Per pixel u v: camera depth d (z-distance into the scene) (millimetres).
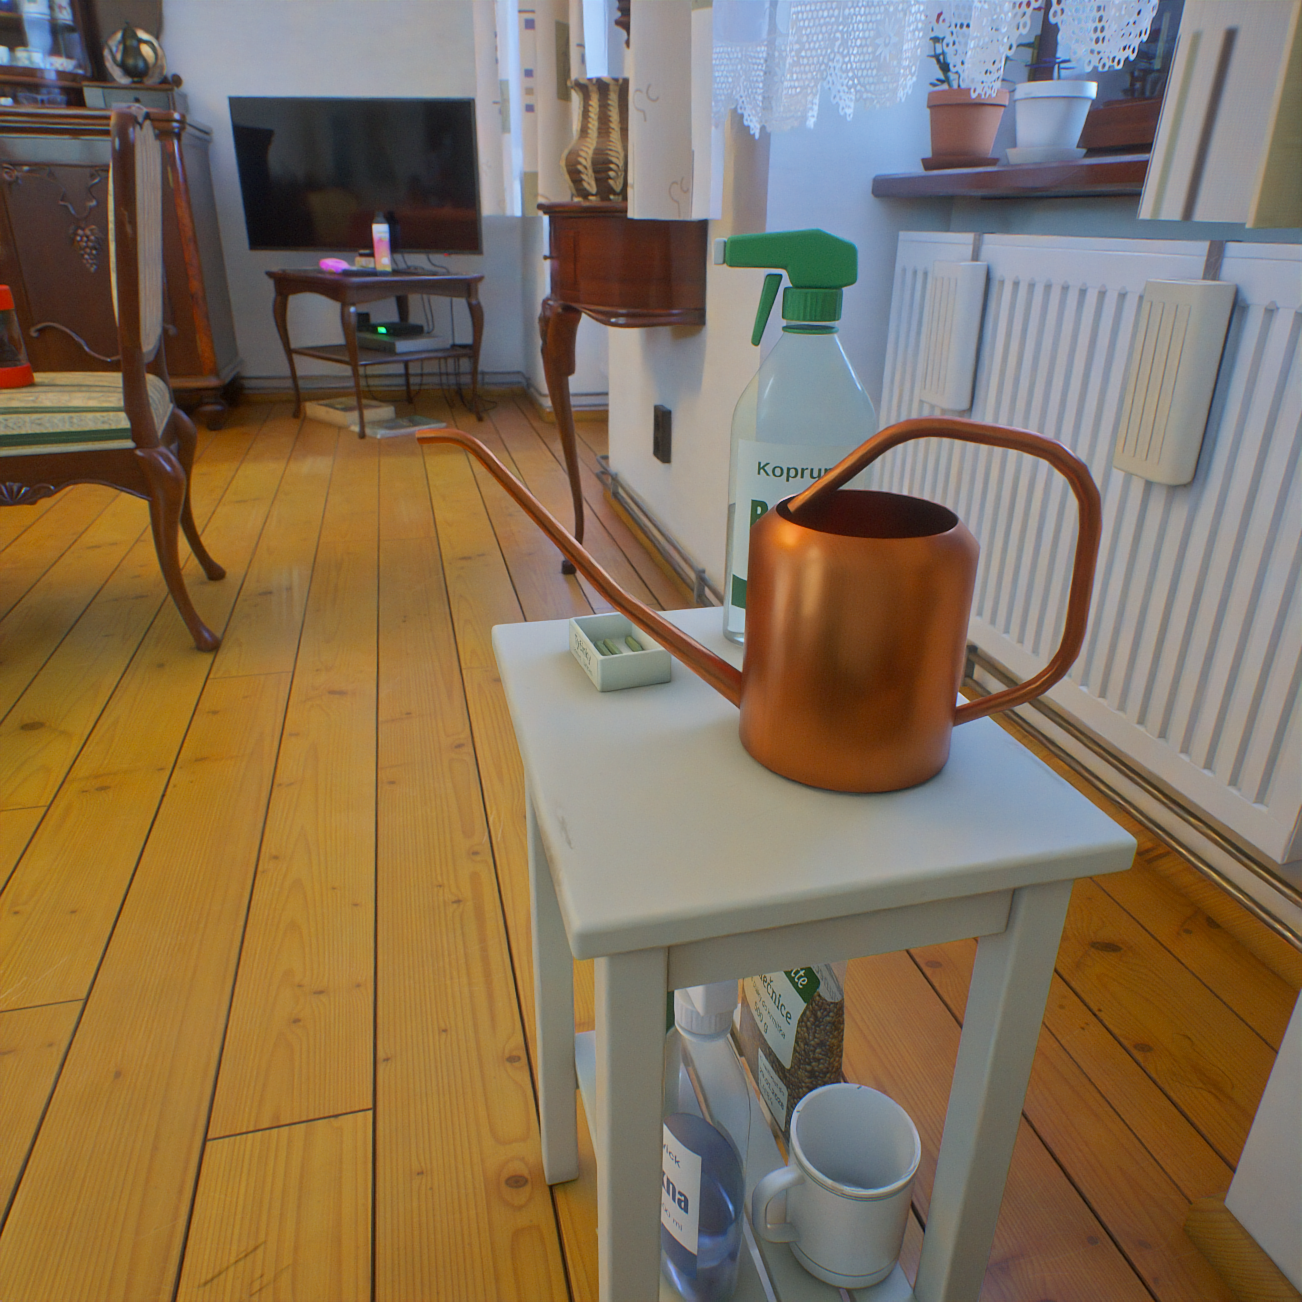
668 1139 563
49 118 3118
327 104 3468
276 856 1247
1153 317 960
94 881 1195
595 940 384
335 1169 840
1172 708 1049
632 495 2444
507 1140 869
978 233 1297
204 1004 1013
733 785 477
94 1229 788
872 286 1601
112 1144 859
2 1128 873
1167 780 1056
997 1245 787
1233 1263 751
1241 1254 745
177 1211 803
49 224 3243
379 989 1036
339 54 3788
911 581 426
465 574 2235
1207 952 1108
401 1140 867
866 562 426
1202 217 521
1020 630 1294
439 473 3105
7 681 1695
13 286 3289
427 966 1069
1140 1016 1017
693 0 1294
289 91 3795
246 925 1128
